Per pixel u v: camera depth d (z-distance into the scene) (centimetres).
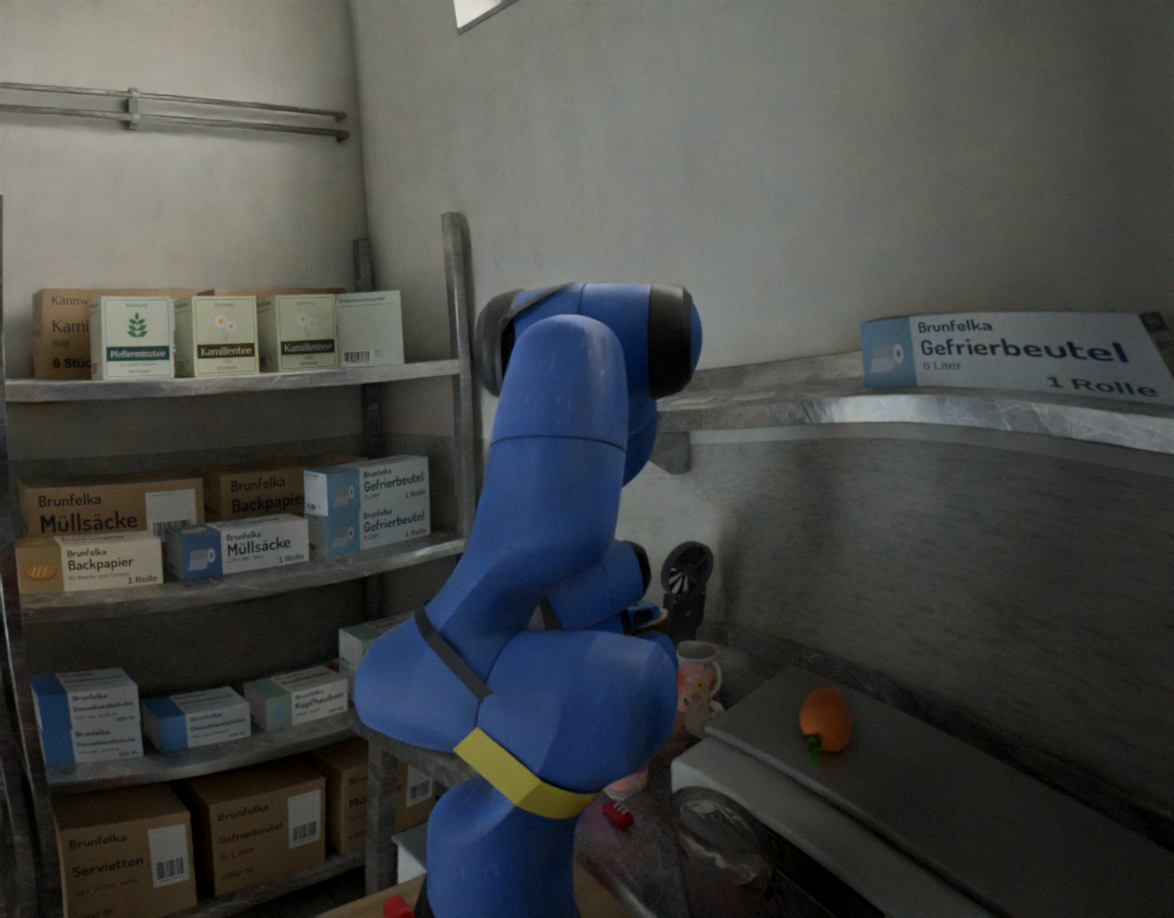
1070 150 67.2
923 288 79.4
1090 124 66.2
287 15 233.2
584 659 39.5
